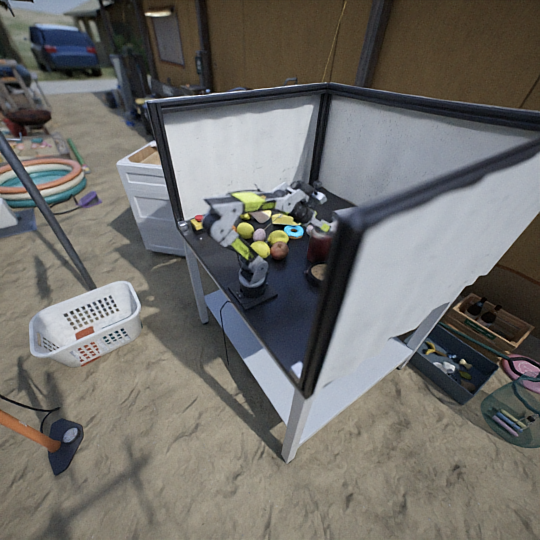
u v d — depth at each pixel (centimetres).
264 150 143.9
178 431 140.0
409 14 174.9
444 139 106.9
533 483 128.2
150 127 499.0
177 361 169.1
